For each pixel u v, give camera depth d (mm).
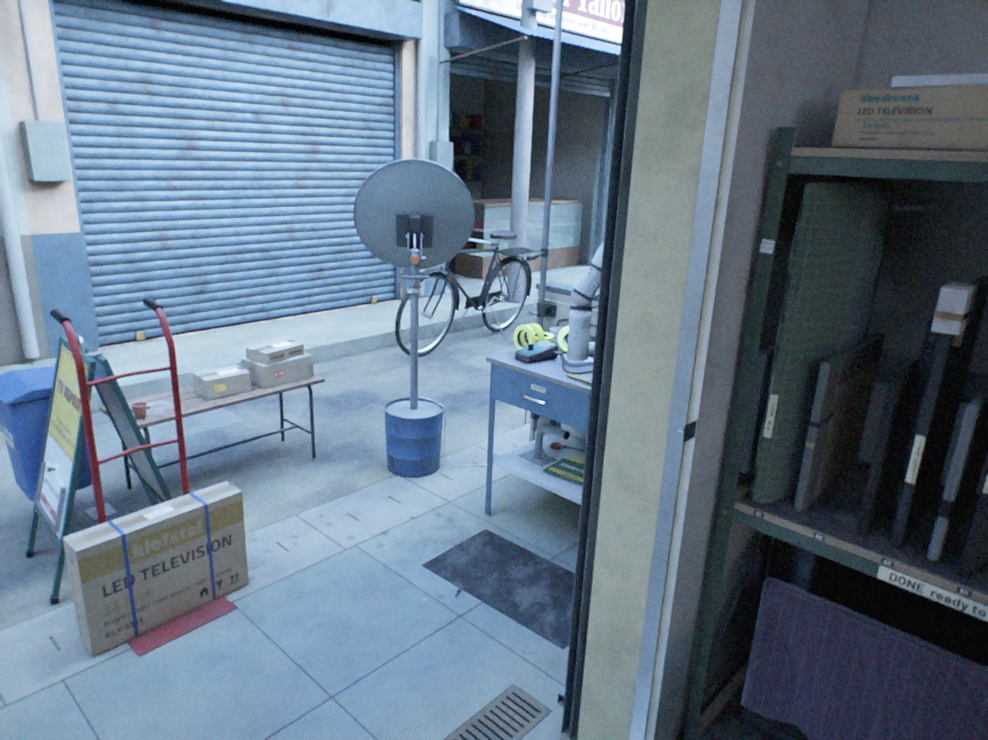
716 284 1424
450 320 5803
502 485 3519
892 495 1561
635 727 1811
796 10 1400
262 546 2905
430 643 2374
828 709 1685
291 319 6105
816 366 1570
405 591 2647
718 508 1737
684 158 1417
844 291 1545
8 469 3479
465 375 5217
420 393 4795
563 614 2546
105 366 2416
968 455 1367
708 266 1427
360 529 3063
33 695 2088
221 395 3305
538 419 3599
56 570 2472
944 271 1691
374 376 5112
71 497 2442
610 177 1553
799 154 1402
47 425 2690
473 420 4353
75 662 2225
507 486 3511
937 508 1649
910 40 1648
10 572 2667
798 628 1706
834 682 1661
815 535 1532
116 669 2202
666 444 1576
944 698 1506
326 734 1991
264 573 2723
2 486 3310
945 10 1591
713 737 1873
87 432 2209
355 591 2635
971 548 1349
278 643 2345
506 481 3564
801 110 1538
